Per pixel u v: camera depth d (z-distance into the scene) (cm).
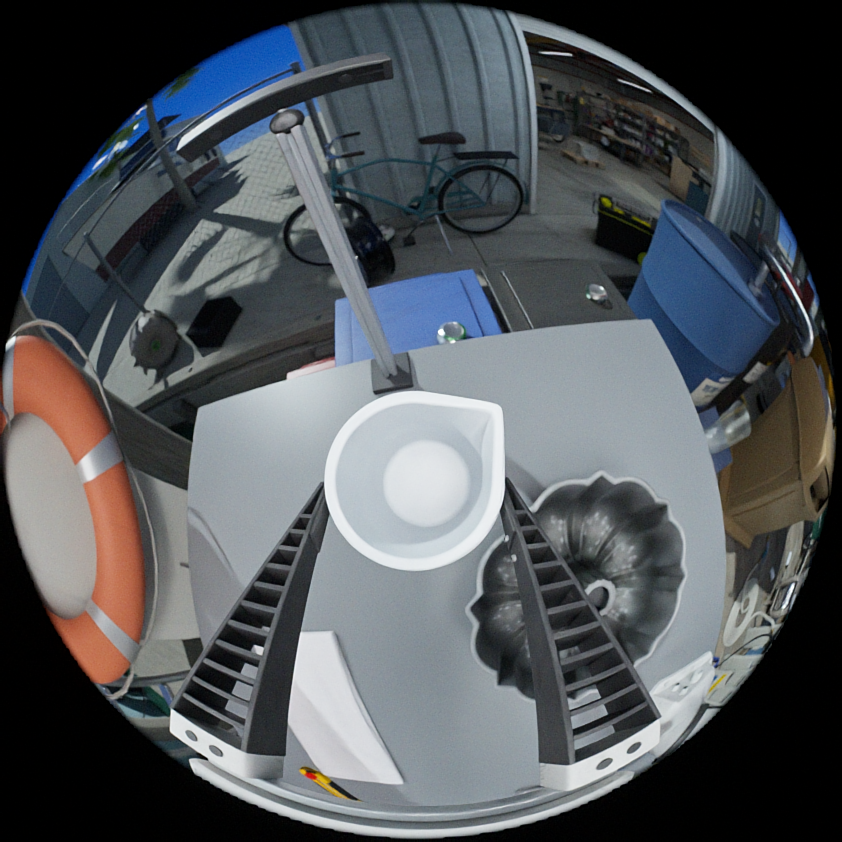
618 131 266.1
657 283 63.2
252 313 201.1
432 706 25.4
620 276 146.5
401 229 213.7
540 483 36.3
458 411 11.7
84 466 23.2
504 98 100.9
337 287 192.9
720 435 56.7
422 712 25.1
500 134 134.9
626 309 72.4
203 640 31.3
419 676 27.9
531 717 21.9
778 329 35.7
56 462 17.7
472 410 11.4
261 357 178.1
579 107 312.9
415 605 32.4
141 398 174.5
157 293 299.3
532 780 12.3
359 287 28.7
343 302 88.1
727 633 48.9
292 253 179.8
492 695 25.1
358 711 25.0
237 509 41.0
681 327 59.6
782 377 67.3
